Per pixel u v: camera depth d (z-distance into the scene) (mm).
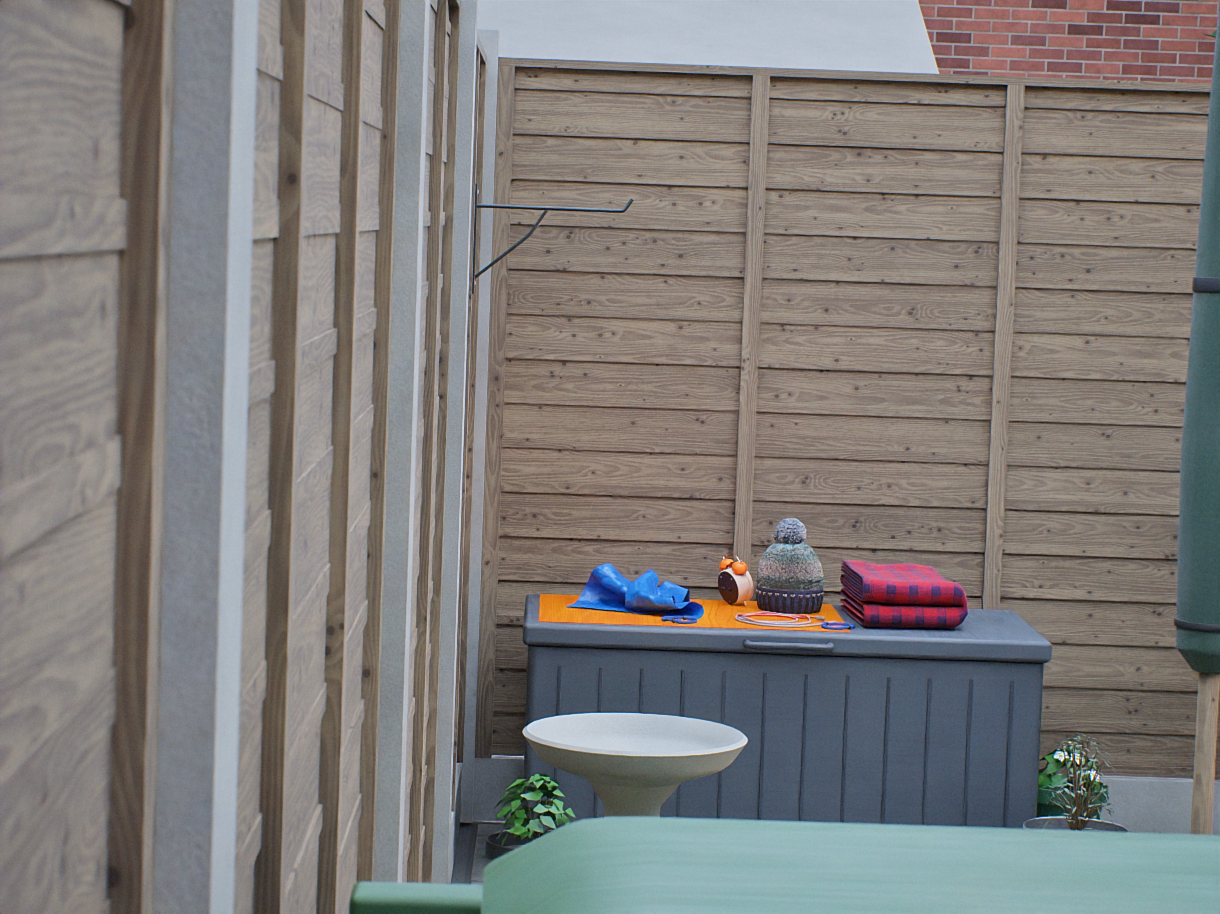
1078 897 1647
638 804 5116
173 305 1321
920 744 6323
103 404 1245
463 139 4950
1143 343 6880
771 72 6795
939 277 6854
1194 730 6952
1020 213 6852
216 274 1320
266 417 1961
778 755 6318
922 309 6864
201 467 1327
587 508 6885
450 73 4902
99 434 1237
